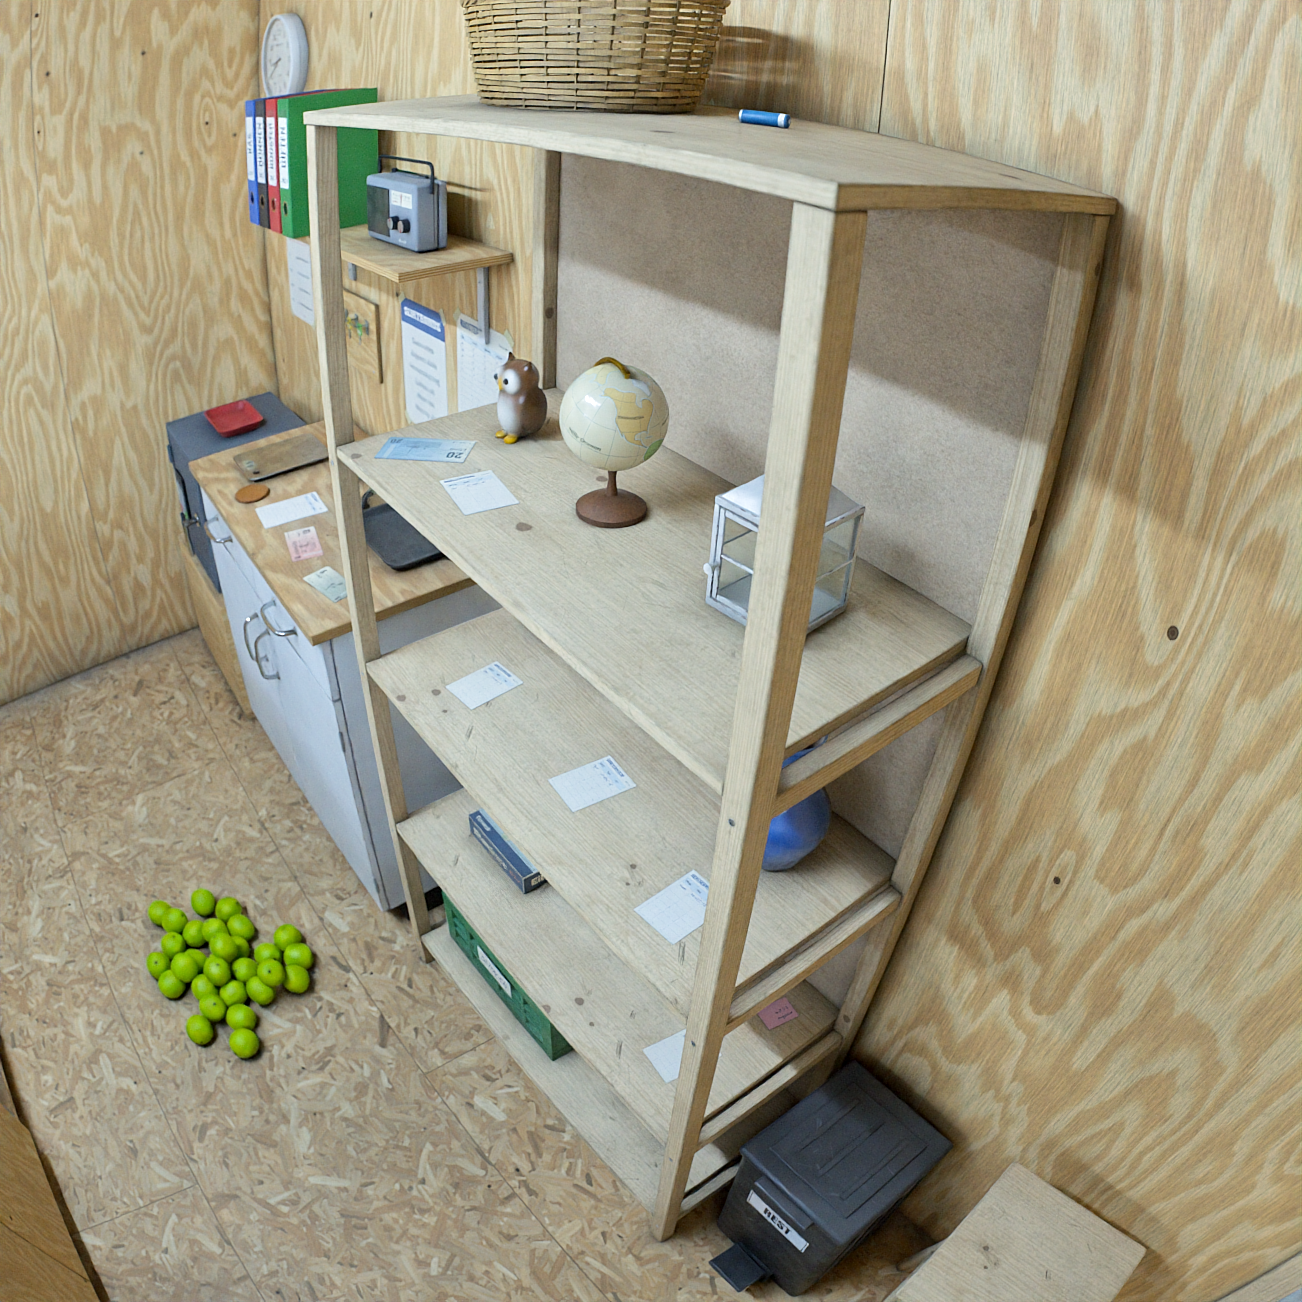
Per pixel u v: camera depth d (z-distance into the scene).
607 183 1.233
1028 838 1.068
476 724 1.440
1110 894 0.984
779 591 0.659
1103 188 0.714
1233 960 0.854
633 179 1.189
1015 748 1.044
